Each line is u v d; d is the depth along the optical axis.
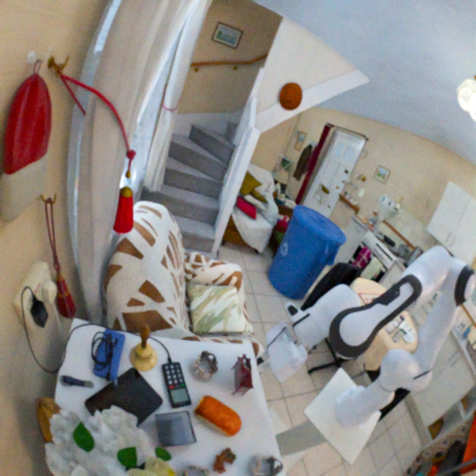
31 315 0.289
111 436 0.179
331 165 4.426
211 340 0.958
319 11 1.177
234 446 0.372
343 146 4.124
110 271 0.658
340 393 0.688
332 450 0.952
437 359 1.217
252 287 2.280
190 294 1.252
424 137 2.256
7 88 0.125
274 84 1.881
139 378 0.420
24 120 0.184
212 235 2.101
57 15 0.145
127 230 0.687
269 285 2.418
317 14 1.240
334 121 4.475
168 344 0.562
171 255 0.908
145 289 0.675
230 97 2.617
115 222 0.663
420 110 1.690
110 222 0.612
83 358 0.400
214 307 1.221
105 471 0.087
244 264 2.578
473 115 0.626
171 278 0.827
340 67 1.854
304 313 0.504
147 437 0.224
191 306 1.182
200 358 0.547
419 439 0.836
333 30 1.376
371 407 0.490
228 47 2.262
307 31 1.616
